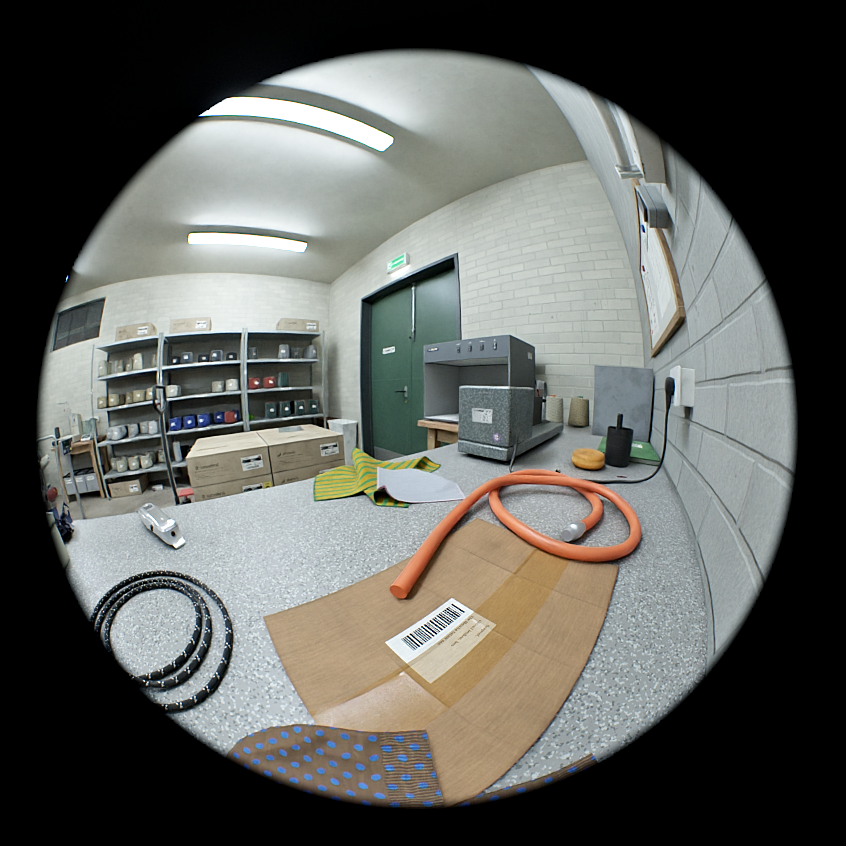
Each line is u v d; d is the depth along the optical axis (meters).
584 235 1.071
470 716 0.071
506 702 0.077
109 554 0.102
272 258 2.522
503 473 0.527
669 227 0.169
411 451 2.908
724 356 0.122
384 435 3.281
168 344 2.092
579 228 1.076
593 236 1.026
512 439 0.575
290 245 2.193
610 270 1.029
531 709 0.067
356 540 0.286
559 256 1.262
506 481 0.407
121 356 1.516
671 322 0.325
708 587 0.079
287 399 3.634
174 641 0.072
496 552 0.251
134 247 0.812
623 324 1.071
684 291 0.220
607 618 0.125
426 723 0.069
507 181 1.311
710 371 0.174
